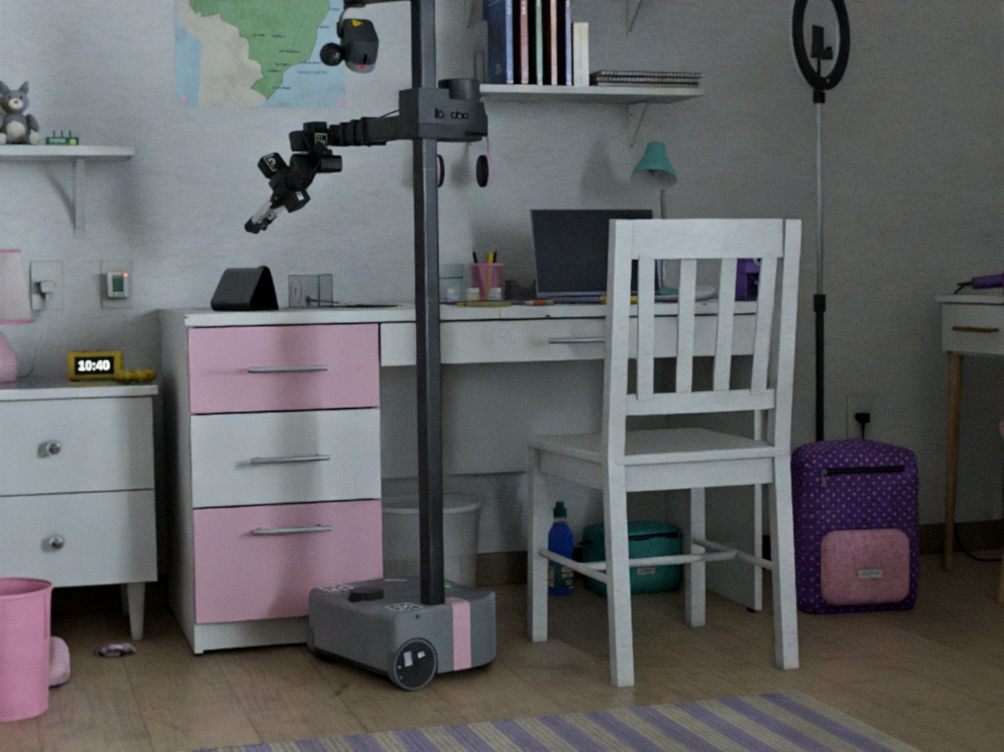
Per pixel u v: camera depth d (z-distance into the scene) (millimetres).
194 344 3593
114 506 3763
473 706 3233
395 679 3337
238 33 4177
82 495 3742
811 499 3998
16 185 4050
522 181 4411
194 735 3054
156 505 4194
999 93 4798
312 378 3670
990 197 4810
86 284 4112
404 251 4333
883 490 4011
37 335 4086
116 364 3945
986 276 4466
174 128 4148
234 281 3744
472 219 4379
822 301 4435
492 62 4265
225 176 4191
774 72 4595
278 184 3754
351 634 3456
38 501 3715
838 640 3744
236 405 3627
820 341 4447
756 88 4583
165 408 4091
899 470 4016
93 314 4121
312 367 3625
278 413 3654
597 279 4205
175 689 3390
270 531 3621
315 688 3386
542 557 3769
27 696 3174
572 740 2973
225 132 4184
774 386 3479
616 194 4487
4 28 4019
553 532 4298
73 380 3939
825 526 3995
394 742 2975
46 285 4047
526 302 3968
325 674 3501
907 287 4752
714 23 4536
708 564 4282
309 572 3695
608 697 3285
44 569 3728
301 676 3486
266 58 4201
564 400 4433
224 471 3628
